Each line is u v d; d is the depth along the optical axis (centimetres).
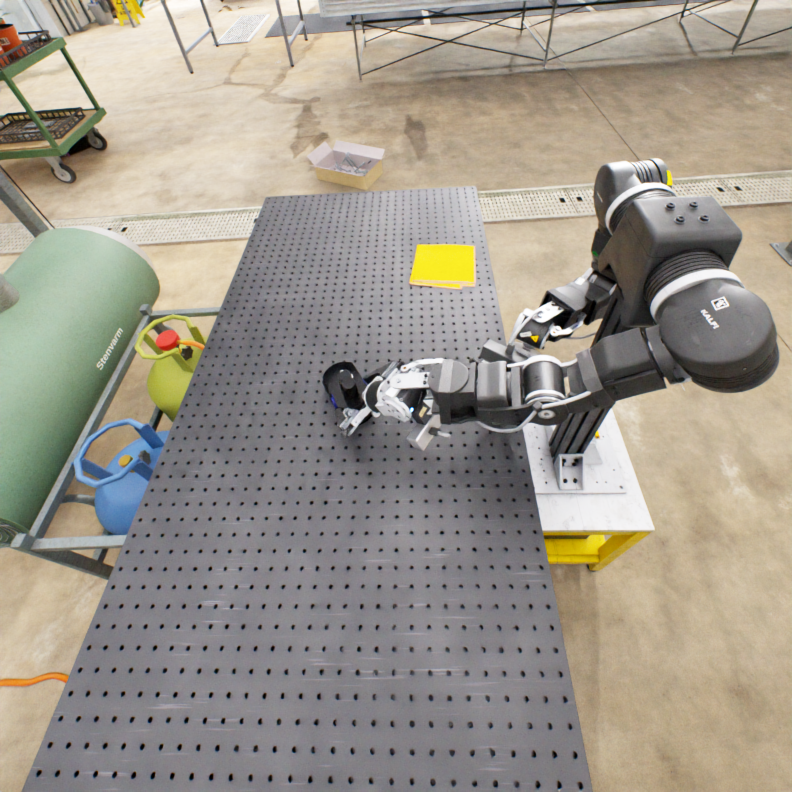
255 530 72.5
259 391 91.5
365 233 126.8
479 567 66.8
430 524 71.4
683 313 49.2
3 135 303.4
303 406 88.3
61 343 131.8
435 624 62.3
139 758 54.8
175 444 84.3
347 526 72.1
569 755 52.6
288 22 595.2
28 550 102.3
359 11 351.6
